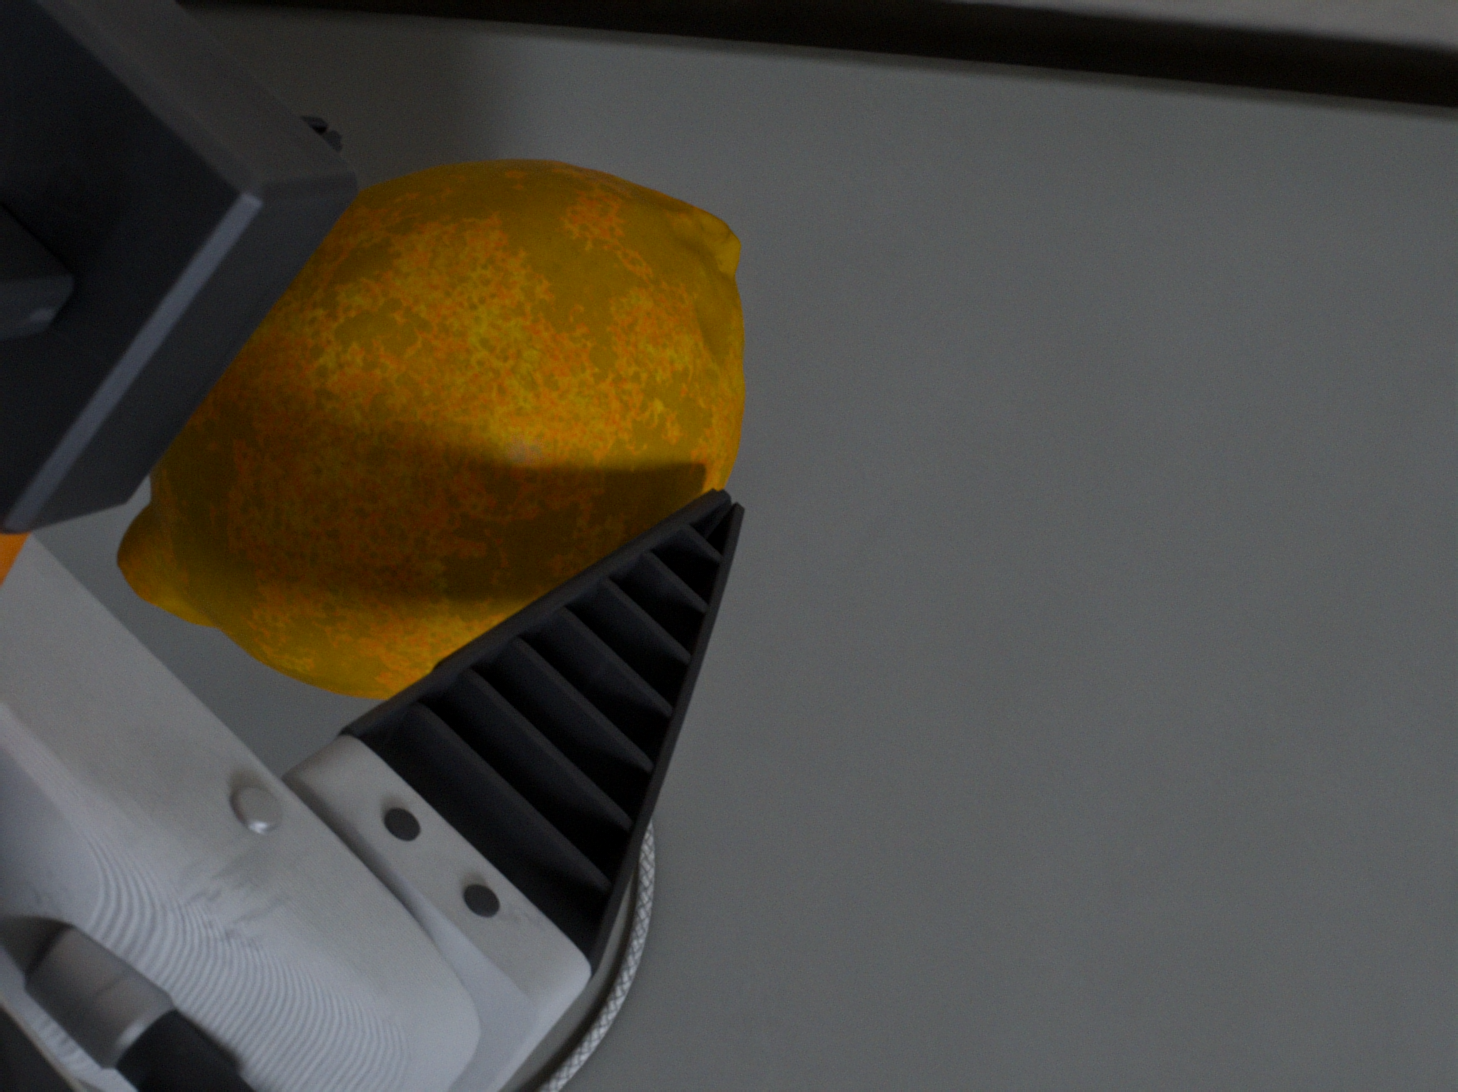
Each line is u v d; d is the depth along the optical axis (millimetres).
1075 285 569
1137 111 576
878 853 548
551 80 578
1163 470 562
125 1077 343
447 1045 352
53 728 343
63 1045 353
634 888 548
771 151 575
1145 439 563
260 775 356
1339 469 562
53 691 347
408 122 576
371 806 369
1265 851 548
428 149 575
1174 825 549
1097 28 615
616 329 461
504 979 362
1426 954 544
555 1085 538
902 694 554
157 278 282
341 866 353
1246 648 555
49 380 287
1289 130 575
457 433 453
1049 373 566
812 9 620
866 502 561
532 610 416
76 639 354
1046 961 544
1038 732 553
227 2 587
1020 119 576
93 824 339
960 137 575
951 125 575
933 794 550
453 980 354
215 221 279
